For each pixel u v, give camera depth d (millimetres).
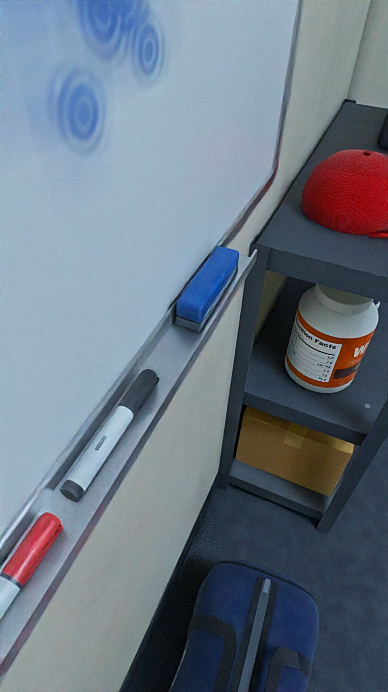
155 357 460
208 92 403
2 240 227
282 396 1085
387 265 770
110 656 802
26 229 241
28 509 329
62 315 299
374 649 1140
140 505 670
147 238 382
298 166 1006
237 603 997
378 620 1186
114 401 413
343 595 1227
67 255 283
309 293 1016
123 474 364
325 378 1052
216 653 927
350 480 1127
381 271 757
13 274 243
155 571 943
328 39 874
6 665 272
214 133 448
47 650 500
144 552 793
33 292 263
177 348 469
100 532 541
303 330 1009
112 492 353
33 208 241
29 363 282
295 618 985
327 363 1017
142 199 352
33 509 335
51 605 470
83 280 309
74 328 318
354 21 1095
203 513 1332
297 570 1270
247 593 1011
